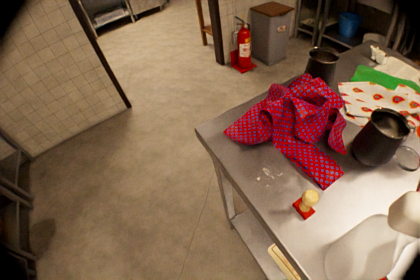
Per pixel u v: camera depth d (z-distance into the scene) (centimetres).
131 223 125.5
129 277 105.6
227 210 88.9
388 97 45.9
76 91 161.7
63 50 137.5
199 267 105.1
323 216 34.0
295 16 225.9
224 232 114.9
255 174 41.0
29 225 132.2
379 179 36.2
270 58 203.9
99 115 186.8
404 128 32.0
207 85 203.3
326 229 32.6
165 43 278.9
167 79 220.4
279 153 43.2
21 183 158.4
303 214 33.7
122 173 150.6
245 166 42.4
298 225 33.8
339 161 40.0
